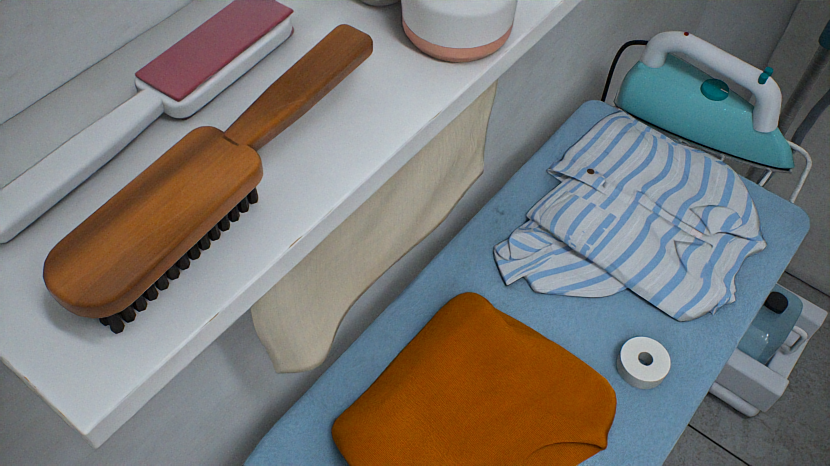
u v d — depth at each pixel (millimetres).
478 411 917
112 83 482
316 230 429
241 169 399
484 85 510
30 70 459
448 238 1230
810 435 1868
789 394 1927
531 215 1097
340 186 441
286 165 449
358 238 749
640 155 1165
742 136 1178
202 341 394
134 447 791
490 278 1051
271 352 762
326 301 777
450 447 886
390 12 529
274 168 447
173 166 399
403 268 1140
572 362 938
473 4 464
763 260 1081
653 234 1074
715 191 1128
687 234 1088
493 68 507
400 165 472
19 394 606
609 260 1046
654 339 1005
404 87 488
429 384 926
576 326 1013
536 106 1231
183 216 381
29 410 626
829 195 1886
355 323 1103
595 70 1385
